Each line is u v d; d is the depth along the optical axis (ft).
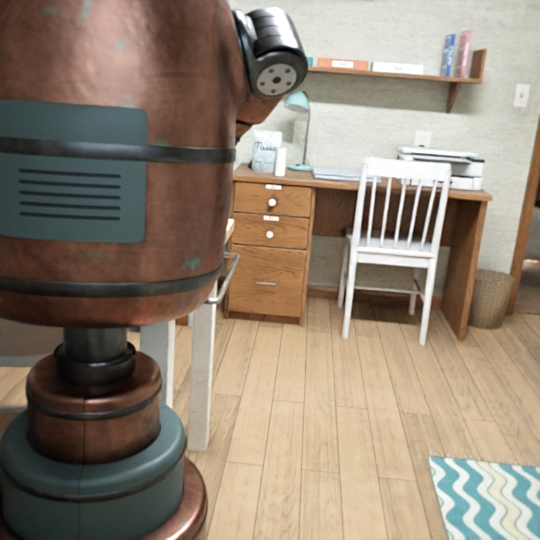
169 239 2.703
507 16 10.483
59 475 3.039
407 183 10.116
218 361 8.972
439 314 11.611
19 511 3.147
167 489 3.317
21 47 2.412
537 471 6.843
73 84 2.433
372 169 9.354
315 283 11.976
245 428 7.284
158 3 2.493
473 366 9.454
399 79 10.871
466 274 10.265
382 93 10.953
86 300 2.663
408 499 6.226
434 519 5.960
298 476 6.460
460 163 9.702
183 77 2.585
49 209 2.520
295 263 10.189
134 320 2.788
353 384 8.580
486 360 9.708
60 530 3.082
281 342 9.803
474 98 10.871
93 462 3.143
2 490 3.296
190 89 2.616
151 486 3.188
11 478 3.119
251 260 10.226
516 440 7.467
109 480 3.053
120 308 2.717
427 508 6.111
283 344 9.733
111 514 3.100
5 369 8.261
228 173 2.960
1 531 3.200
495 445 7.324
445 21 10.569
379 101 10.992
